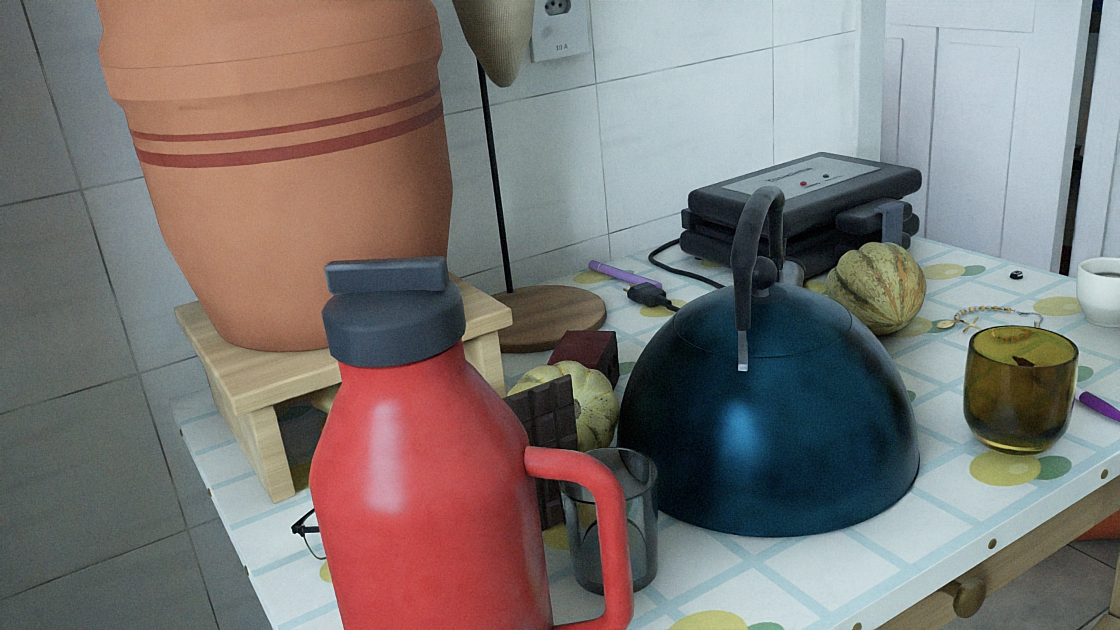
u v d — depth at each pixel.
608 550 0.477
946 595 0.713
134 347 0.953
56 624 0.994
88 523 0.980
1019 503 0.668
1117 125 1.961
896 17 2.370
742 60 1.266
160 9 0.642
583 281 1.162
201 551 1.057
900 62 2.404
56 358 0.917
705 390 0.668
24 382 0.908
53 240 0.885
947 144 2.334
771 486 0.647
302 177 0.687
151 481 1.003
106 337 0.936
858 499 0.656
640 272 1.171
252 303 0.739
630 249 1.259
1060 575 1.681
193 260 0.736
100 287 0.919
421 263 0.429
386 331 0.414
